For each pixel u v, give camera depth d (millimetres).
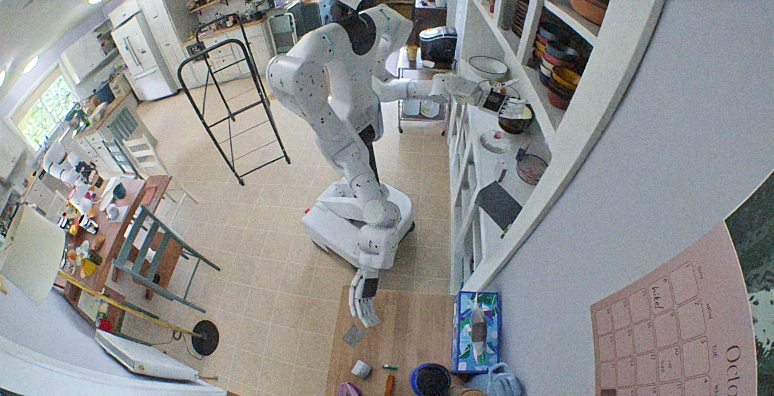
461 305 713
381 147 2402
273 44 2933
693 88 130
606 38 255
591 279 323
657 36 160
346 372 690
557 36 490
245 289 1683
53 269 380
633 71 216
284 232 1935
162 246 1197
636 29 179
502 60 1629
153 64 2762
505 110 804
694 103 133
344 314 788
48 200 1733
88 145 1879
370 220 742
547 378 382
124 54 2437
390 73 1020
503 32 780
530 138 1209
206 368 1347
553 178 444
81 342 620
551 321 421
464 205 1615
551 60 488
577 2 343
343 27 594
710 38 86
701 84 118
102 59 2381
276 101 2941
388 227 801
